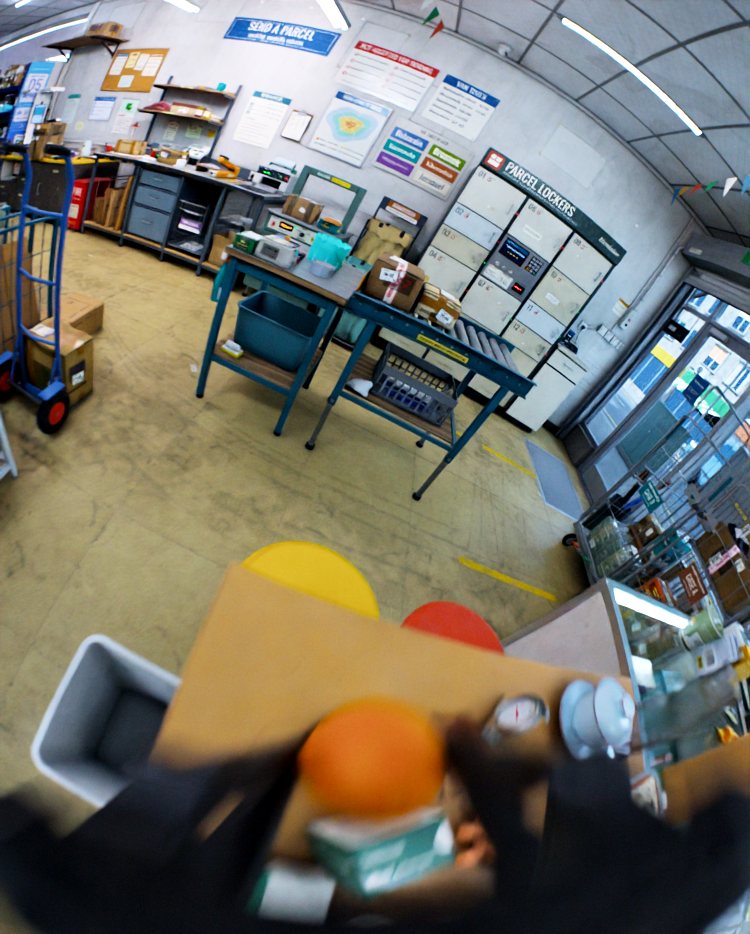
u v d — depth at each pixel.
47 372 1.121
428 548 1.781
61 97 1.625
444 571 1.721
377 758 0.086
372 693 0.306
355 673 0.315
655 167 1.966
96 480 1.152
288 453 1.779
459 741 0.101
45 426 1.060
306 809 0.202
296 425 1.952
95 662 0.533
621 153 2.024
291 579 0.657
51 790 0.411
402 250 2.723
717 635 0.551
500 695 0.360
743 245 1.791
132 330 1.820
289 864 0.154
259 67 1.898
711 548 1.309
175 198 2.217
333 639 0.331
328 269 1.391
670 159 1.651
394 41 1.705
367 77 1.983
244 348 1.701
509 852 0.054
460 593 1.667
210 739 0.214
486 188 2.197
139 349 1.745
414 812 0.080
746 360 1.875
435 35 1.619
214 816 0.167
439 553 1.792
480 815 0.071
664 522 2.212
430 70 1.883
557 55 1.275
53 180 1.883
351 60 1.867
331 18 1.199
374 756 0.086
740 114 0.570
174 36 1.475
